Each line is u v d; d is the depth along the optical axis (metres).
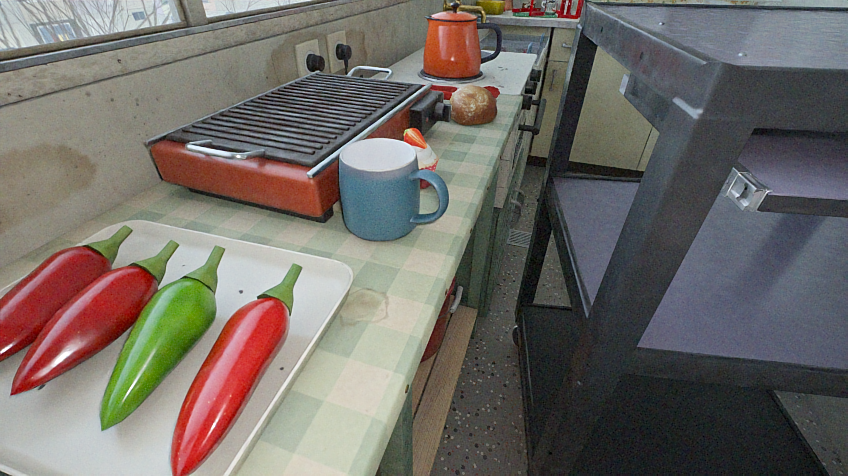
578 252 0.746
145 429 0.268
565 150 0.967
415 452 0.934
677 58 0.400
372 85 0.675
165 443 0.260
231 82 0.663
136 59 0.515
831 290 0.667
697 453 0.904
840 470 1.059
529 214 2.090
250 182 0.455
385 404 0.288
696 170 0.380
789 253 0.749
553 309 1.267
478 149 0.667
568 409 0.654
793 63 0.362
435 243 0.449
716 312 0.623
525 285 1.245
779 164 0.392
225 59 0.642
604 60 2.059
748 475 0.867
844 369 0.530
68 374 0.302
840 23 0.584
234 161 0.453
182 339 0.298
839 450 1.090
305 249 0.437
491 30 2.164
